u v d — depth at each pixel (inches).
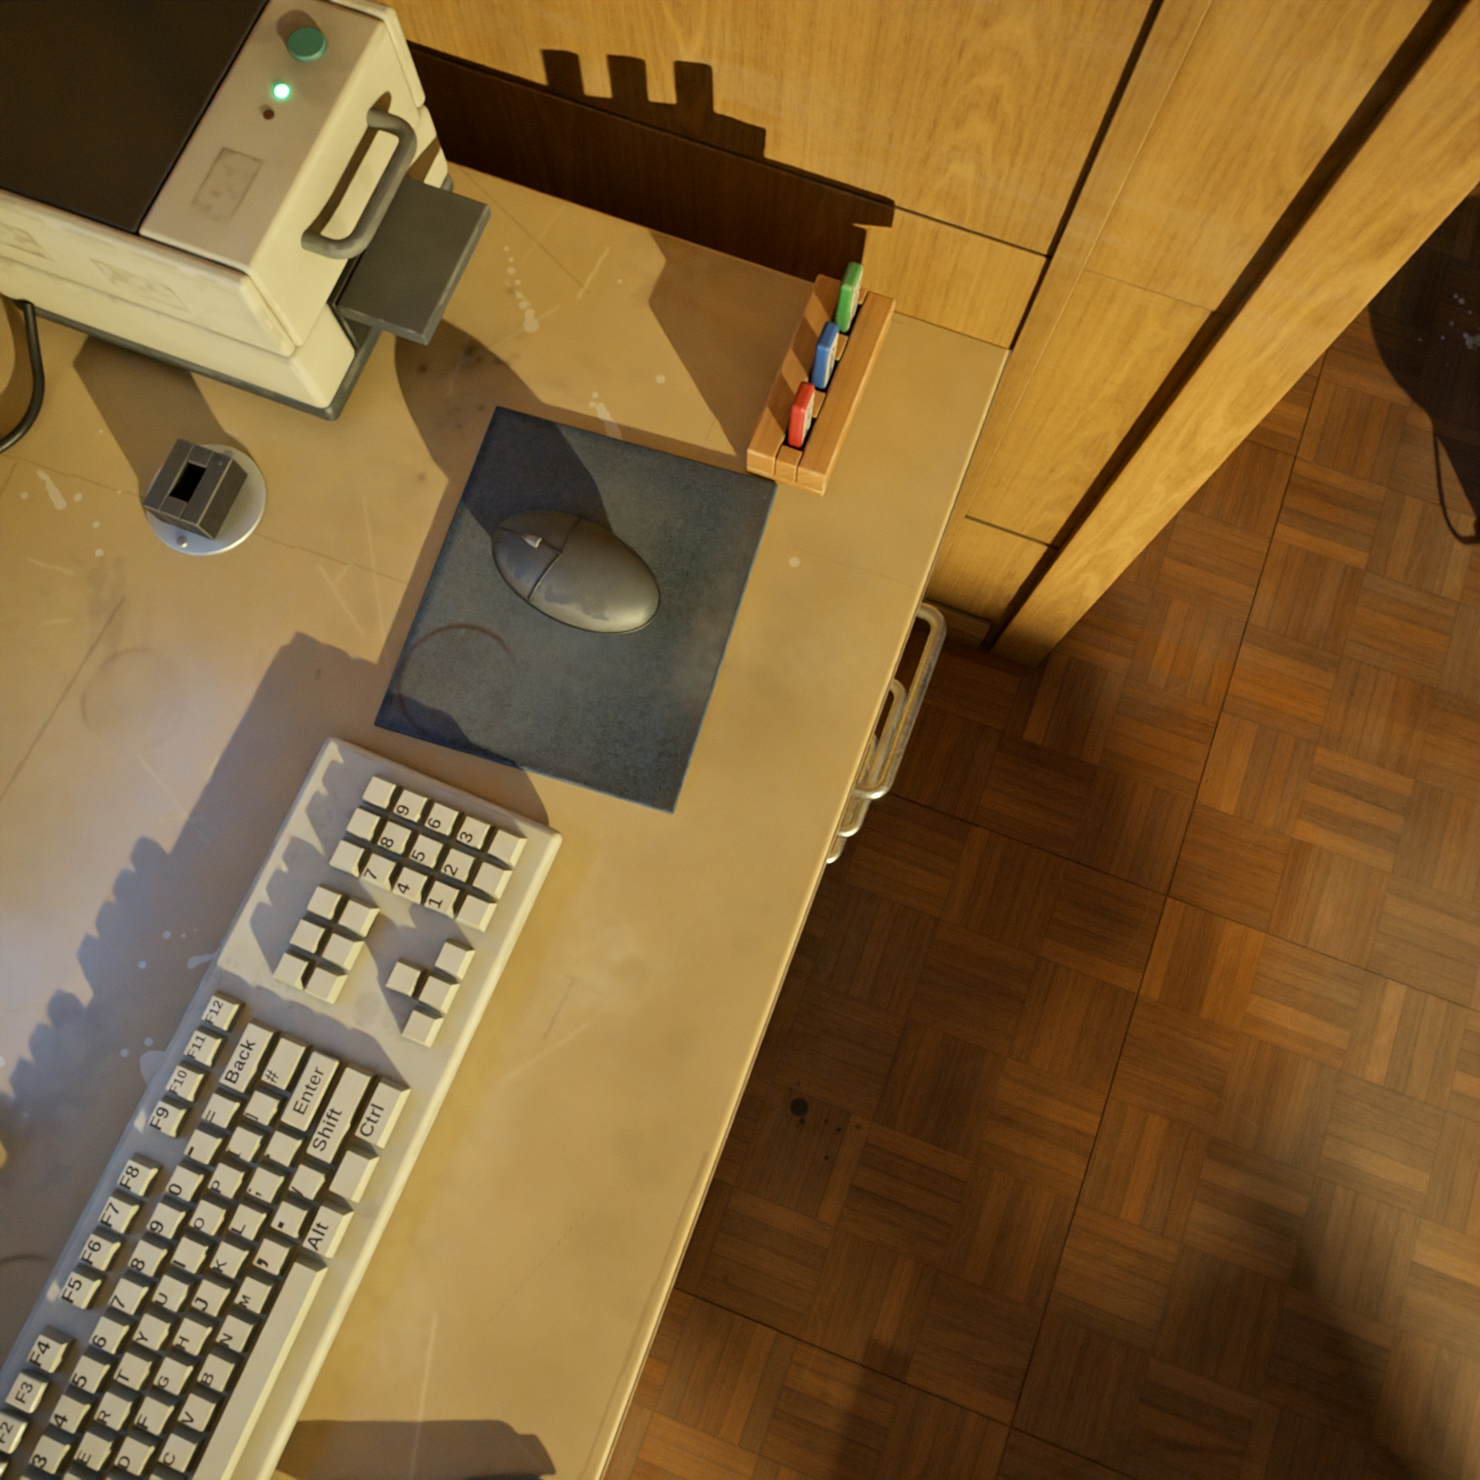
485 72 31.05
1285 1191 50.85
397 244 25.04
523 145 33.27
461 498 26.32
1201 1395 48.99
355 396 27.07
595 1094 23.50
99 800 24.88
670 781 24.82
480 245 28.00
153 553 26.17
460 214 25.21
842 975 52.97
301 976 23.21
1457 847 54.33
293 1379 21.72
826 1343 49.44
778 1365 49.24
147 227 21.80
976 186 28.33
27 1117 23.39
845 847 54.31
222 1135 22.62
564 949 24.16
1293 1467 48.37
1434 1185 50.91
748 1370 49.20
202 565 26.11
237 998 23.32
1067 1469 48.35
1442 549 57.74
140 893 24.42
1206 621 56.87
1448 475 58.66
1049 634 51.59
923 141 27.59
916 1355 49.33
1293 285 26.89
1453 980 52.93
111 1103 23.45
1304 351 28.80
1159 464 35.82
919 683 28.72
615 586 24.43
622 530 26.14
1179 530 57.97
